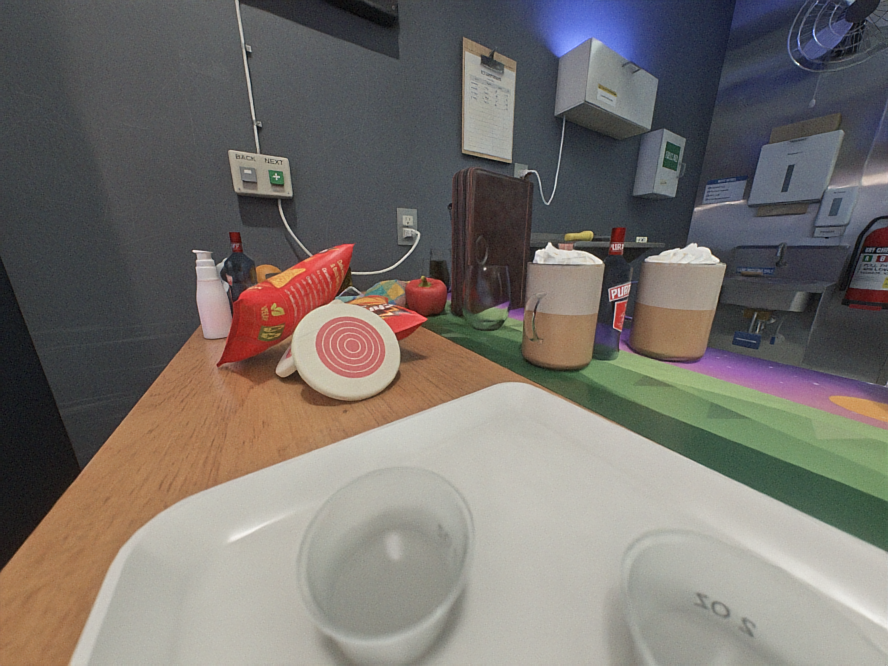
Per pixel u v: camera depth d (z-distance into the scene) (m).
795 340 1.714
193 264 0.682
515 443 0.196
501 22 0.966
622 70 1.130
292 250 0.784
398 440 0.182
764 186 1.669
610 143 1.400
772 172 1.637
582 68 1.053
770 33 1.646
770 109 1.682
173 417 0.231
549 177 1.234
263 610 0.105
